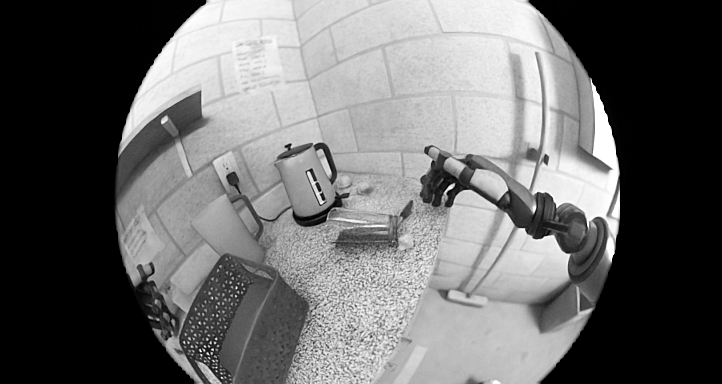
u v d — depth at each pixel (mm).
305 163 379
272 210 534
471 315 679
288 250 368
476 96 304
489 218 478
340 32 350
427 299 896
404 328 176
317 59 466
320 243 374
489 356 363
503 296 614
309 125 635
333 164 532
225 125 331
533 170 293
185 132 207
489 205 454
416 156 526
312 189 407
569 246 80
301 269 310
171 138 163
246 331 162
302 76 526
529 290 464
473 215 515
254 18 189
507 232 450
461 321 673
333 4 256
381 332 177
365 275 277
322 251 349
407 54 328
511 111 260
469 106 333
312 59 474
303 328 191
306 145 390
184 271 208
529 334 301
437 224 349
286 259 341
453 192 363
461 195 505
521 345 277
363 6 243
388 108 476
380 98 468
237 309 203
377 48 353
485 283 655
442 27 214
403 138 514
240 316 190
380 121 521
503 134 313
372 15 265
